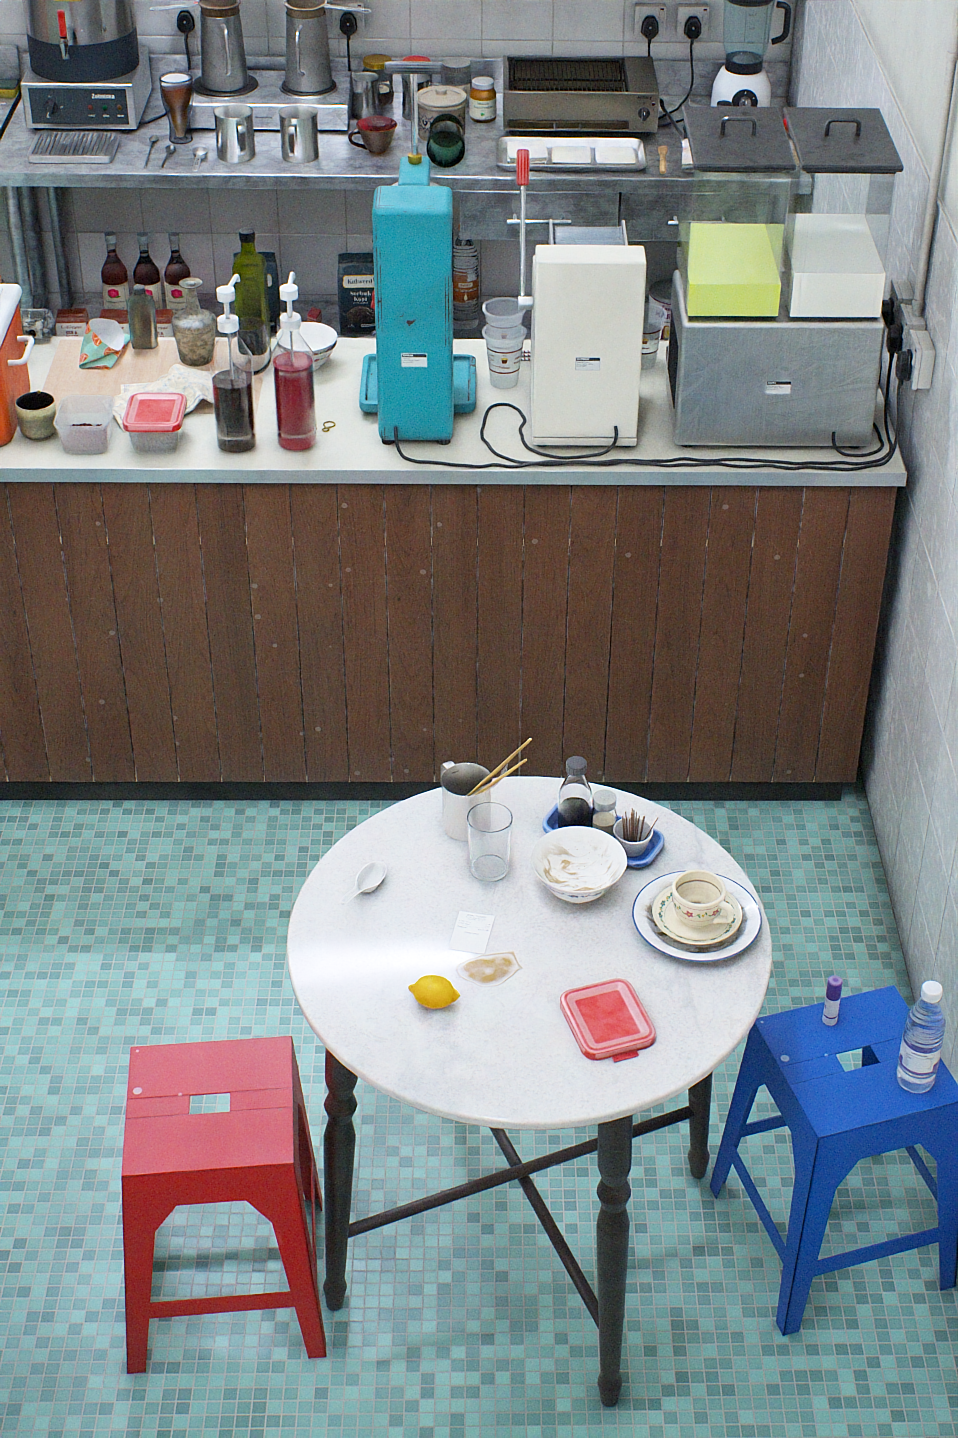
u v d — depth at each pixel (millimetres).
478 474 4055
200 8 5648
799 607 4279
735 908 3227
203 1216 3660
